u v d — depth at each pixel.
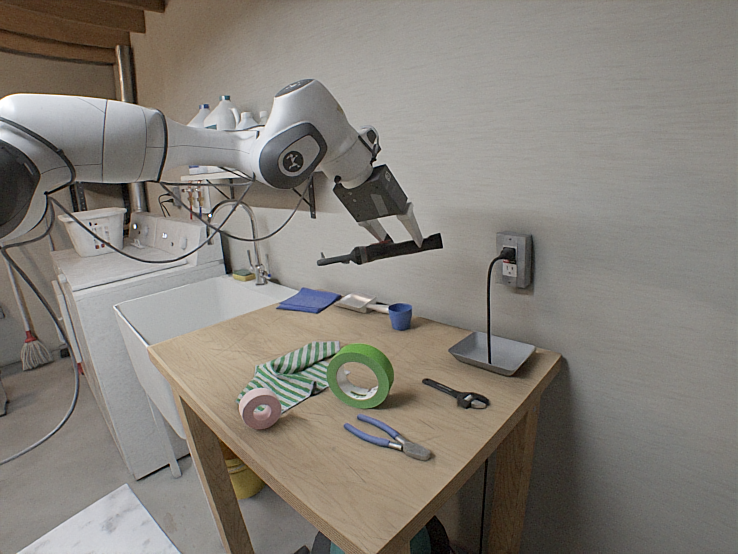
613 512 0.826
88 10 1.943
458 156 0.928
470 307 0.995
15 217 0.344
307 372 0.810
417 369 0.814
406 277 1.117
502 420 0.629
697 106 0.583
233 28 1.467
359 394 0.697
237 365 0.843
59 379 2.331
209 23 1.598
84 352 1.617
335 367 0.677
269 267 1.607
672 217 0.651
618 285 0.743
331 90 1.159
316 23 1.144
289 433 0.616
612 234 0.733
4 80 2.380
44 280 2.668
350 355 0.663
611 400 0.791
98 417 1.943
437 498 0.485
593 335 0.797
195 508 1.388
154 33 2.085
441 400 0.700
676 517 0.730
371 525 0.435
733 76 0.540
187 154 0.573
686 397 0.683
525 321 0.901
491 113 0.848
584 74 0.698
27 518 1.355
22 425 1.880
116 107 0.424
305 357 0.841
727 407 0.635
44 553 0.581
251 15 1.367
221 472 1.013
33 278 2.612
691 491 0.702
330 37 1.117
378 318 1.089
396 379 0.779
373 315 1.111
